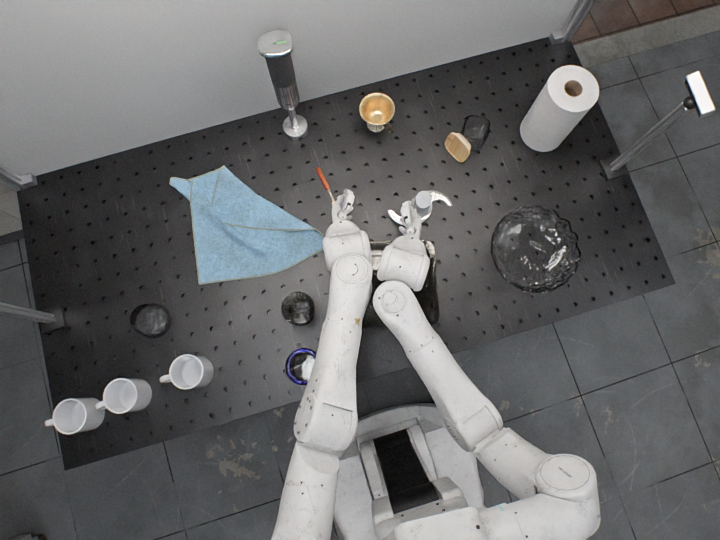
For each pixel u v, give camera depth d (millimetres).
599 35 2490
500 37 1489
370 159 1476
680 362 2166
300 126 1465
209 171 1468
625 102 2414
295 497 884
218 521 2033
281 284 1401
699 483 2066
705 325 2198
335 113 1506
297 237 1426
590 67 2452
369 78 1498
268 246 1408
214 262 1410
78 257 1415
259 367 1356
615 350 2176
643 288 1402
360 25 1259
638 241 1429
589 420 2117
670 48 2476
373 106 1458
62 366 1354
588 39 2485
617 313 2208
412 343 1086
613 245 1426
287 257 1414
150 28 1067
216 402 1337
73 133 1329
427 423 1783
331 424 943
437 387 1078
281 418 2116
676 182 2333
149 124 1393
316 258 1429
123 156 1477
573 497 813
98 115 1290
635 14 2514
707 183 2332
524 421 2116
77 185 1458
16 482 2059
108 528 2025
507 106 1512
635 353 2173
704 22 2507
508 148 1485
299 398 1340
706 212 2304
